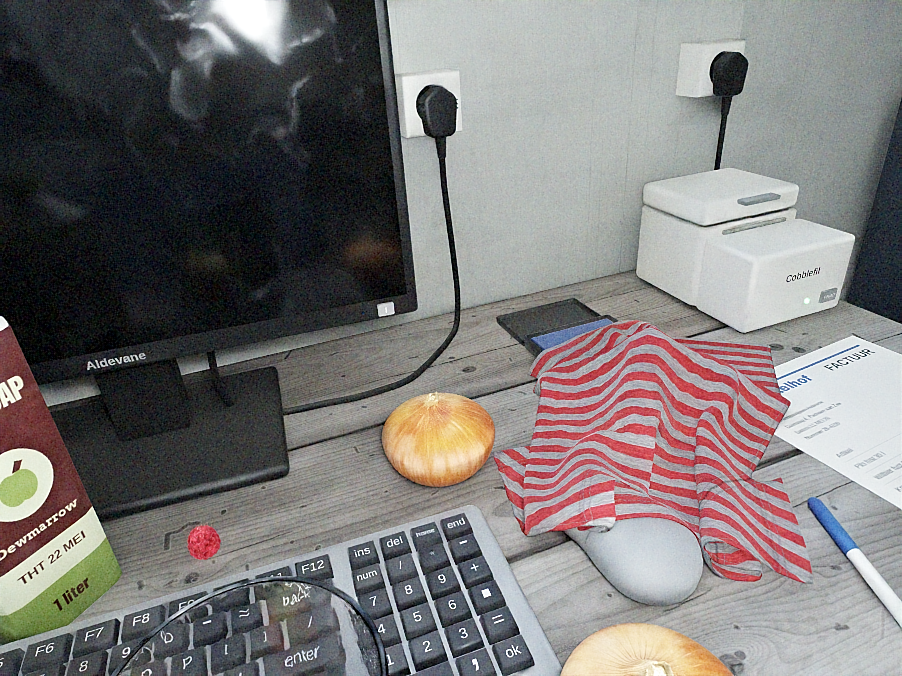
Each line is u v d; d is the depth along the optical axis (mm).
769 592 377
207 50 402
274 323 498
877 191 952
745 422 514
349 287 504
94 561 397
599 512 385
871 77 895
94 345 461
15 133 390
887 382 564
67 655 347
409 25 629
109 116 401
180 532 455
